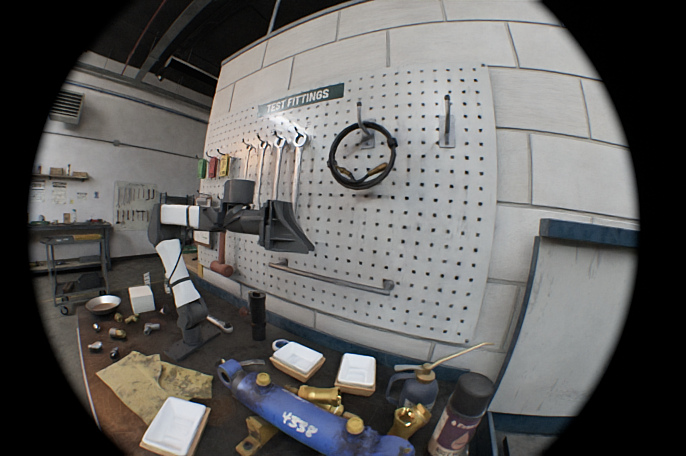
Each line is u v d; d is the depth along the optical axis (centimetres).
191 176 491.4
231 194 43.3
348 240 61.2
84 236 162.1
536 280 34.0
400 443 22.2
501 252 44.2
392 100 53.4
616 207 27.1
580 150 31.8
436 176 49.4
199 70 259.3
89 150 253.6
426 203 50.9
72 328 112.2
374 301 58.0
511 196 42.5
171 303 74.9
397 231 54.6
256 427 26.4
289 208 45.2
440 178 49.0
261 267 78.1
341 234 62.2
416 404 34.1
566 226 28.7
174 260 51.8
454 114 46.0
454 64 44.3
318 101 64.5
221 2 192.6
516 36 35.5
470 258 46.1
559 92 32.6
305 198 67.7
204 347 53.3
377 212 59.3
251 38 280.8
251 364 50.6
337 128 61.7
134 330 49.9
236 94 88.9
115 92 268.3
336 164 57.0
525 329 34.7
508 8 34.3
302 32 70.1
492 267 45.3
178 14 191.6
